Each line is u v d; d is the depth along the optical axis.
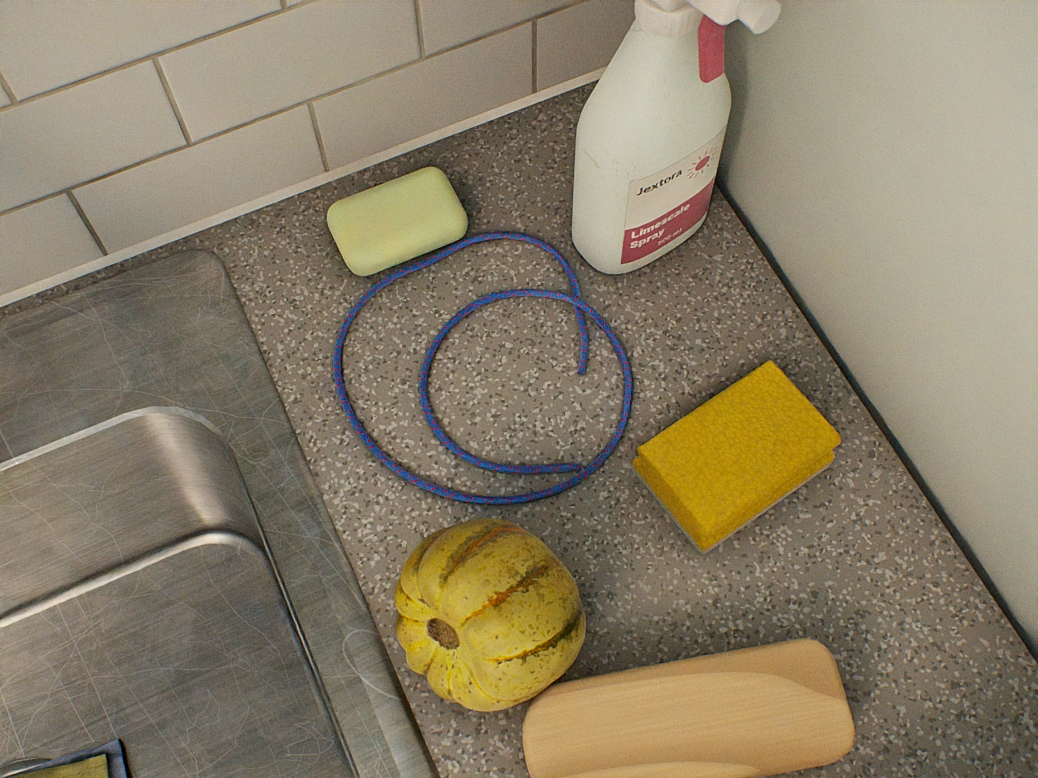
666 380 0.703
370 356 0.715
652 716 0.573
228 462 0.726
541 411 0.696
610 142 0.628
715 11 0.524
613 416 0.693
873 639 0.631
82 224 0.713
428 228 0.726
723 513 0.627
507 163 0.777
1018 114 0.481
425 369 0.705
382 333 0.722
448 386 0.705
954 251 0.562
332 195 0.769
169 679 0.801
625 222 0.682
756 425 0.649
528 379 0.706
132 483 0.758
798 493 0.669
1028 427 0.562
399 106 0.748
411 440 0.690
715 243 0.745
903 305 0.625
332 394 0.704
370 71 0.710
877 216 0.614
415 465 0.682
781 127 0.673
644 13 0.572
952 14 0.494
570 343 0.716
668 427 0.651
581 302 0.718
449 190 0.739
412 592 0.580
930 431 0.652
